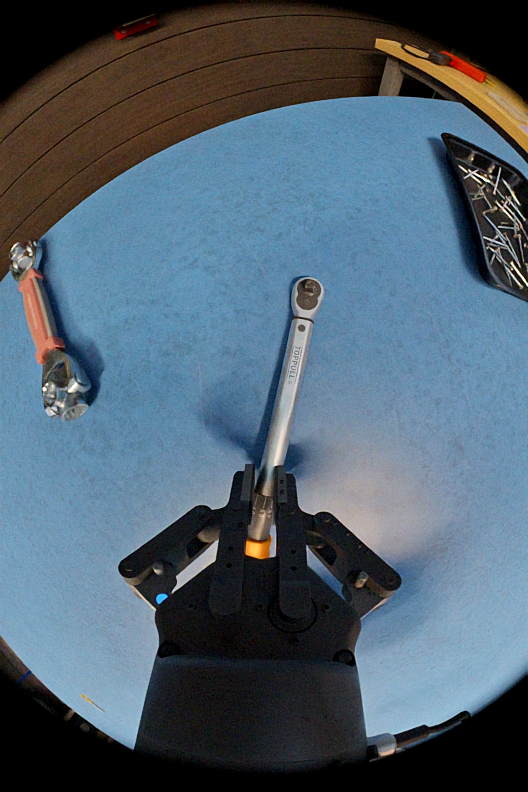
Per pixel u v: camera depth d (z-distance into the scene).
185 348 0.200
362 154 0.203
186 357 0.200
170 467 0.195
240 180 0.209
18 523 0.205
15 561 0.203
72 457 0.203
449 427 0.181
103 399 0.203
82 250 0.218
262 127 0.215
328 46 0.303
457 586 0.167
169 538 0.106
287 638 0.066
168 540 0.105
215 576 0.086
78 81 0.203
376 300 0.192
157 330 0.203
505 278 0.183
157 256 0.209
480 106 0.199
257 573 0.094
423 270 0.191
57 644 0.191
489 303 0.184
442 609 0.165
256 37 0.255
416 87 0.465
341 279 0.195
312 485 0.187
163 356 0.201
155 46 0.206
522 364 0.177
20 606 0.199
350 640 0.063
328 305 0.195
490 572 0.164
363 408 0.188
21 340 0.218
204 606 0.077
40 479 0.205
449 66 0.185
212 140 0.218
